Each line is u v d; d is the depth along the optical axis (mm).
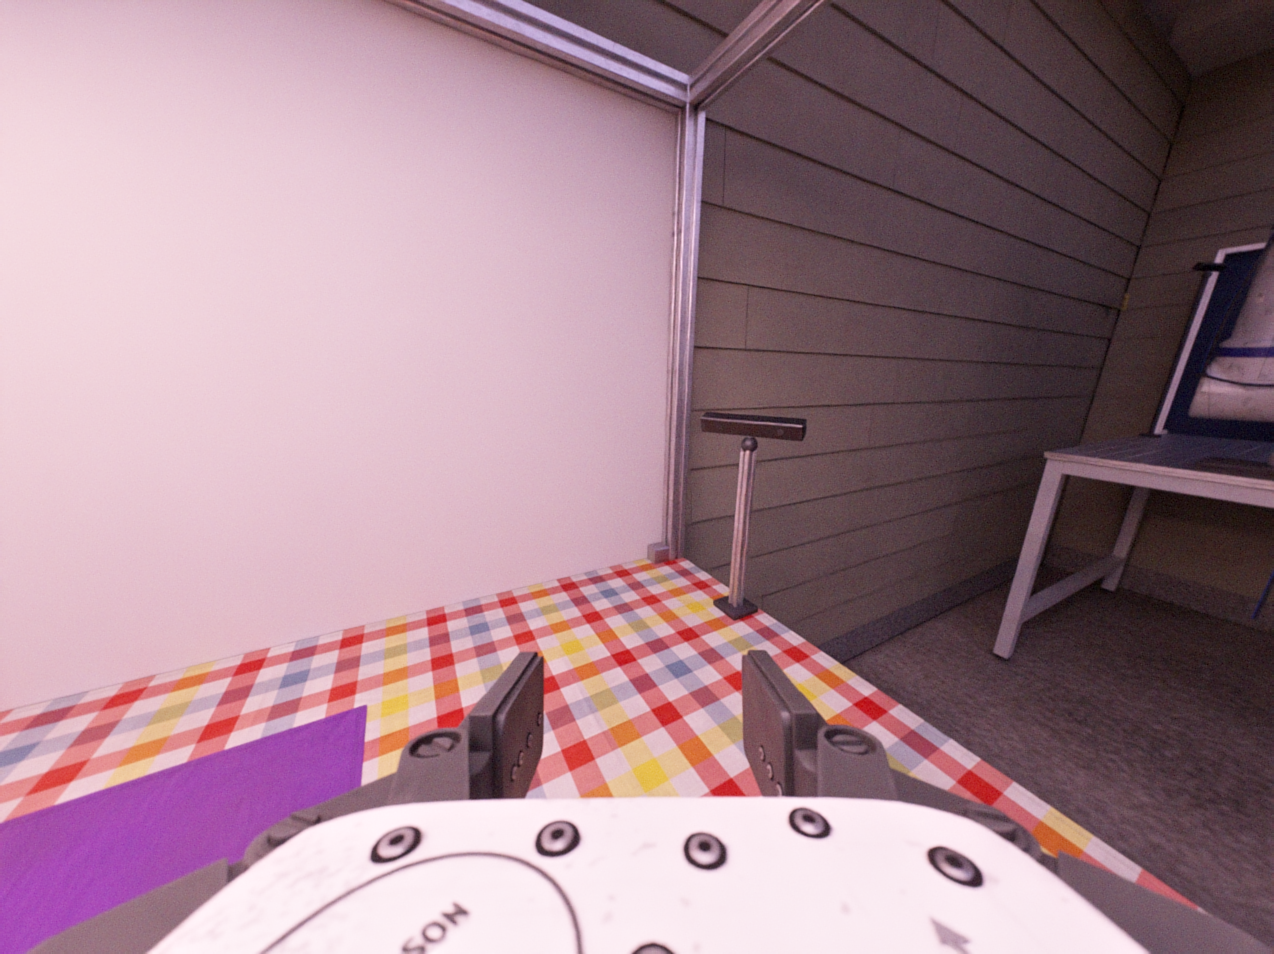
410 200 599
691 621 729
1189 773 1260
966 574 2102
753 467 692
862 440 1402
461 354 678
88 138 452
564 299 738
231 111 497
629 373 836
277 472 597
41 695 535
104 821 399
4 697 519
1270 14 1649
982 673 1656
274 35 500
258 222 529
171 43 464
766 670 110
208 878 62
